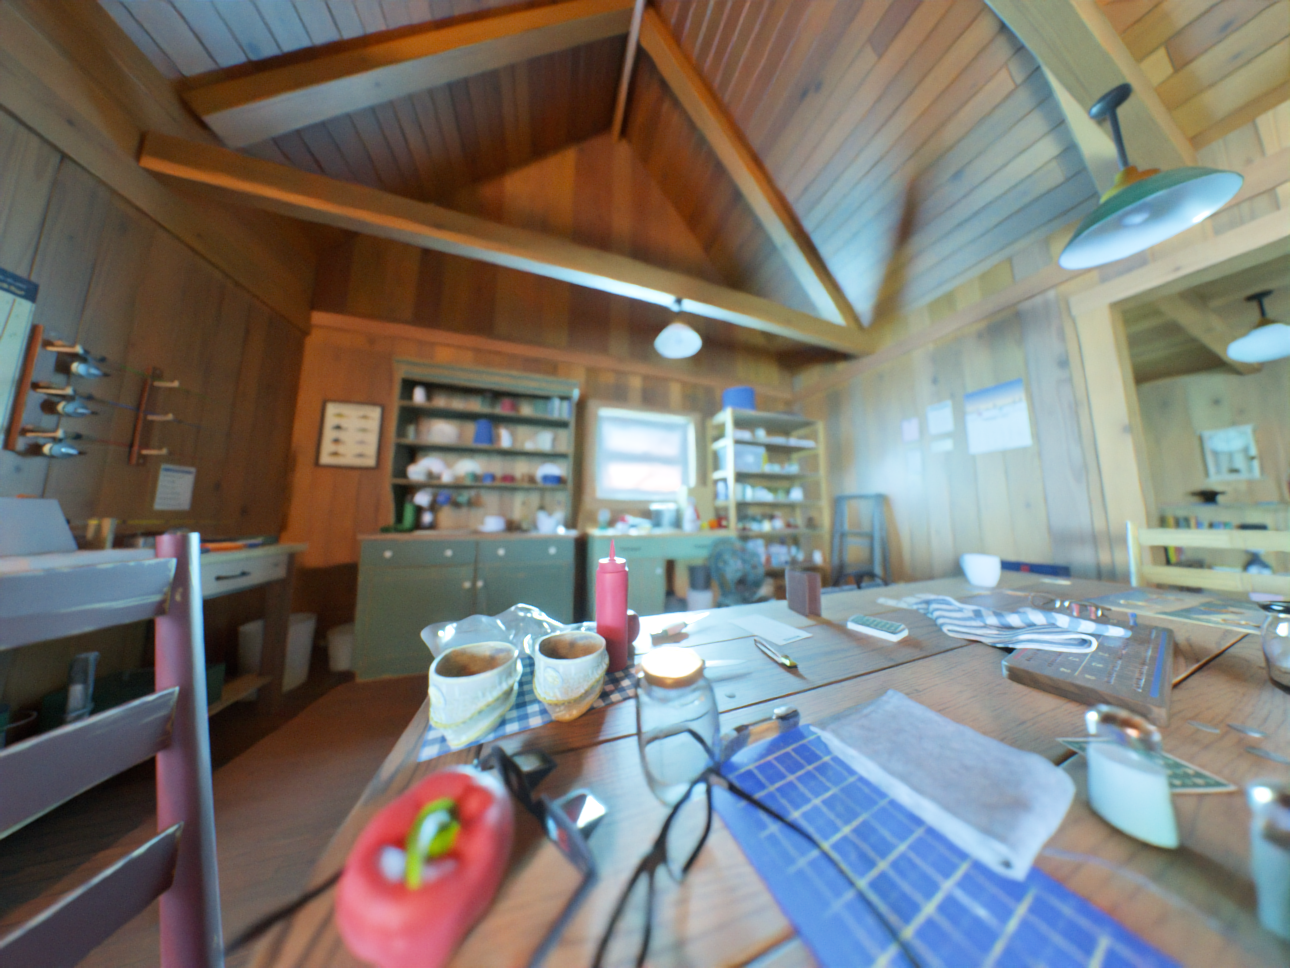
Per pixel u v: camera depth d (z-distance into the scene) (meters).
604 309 2.840
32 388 0.935
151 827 0.847
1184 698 0.362
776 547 3.112
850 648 0.527
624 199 3.033
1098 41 0.834
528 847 0.205
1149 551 1.323
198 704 0.314
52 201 0.964
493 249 1.593
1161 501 3.062
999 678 0.418
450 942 0.139
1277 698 0.357
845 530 2.660
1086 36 0.826
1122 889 0.176
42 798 0.226
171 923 0.279
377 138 1.873
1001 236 1.777
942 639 0.558
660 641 0.566
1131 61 0.953
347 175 1.908
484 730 0.296
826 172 2.170
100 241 1.078
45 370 0.959
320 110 1.532
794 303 2.967
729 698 0.385
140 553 1.070
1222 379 2.774
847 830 0.214
